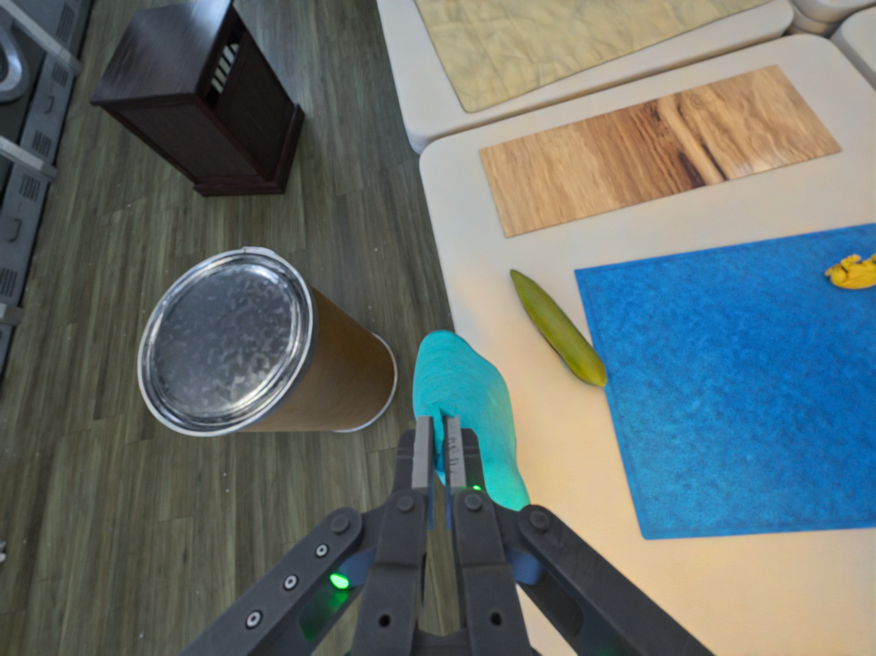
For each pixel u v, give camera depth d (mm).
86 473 1398
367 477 1204
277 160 1640
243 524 1228
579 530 338
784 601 297
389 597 72
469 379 205
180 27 1306
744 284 378
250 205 1695
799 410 334
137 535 1282
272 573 82
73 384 1546
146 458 1372
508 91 518
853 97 428
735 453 332
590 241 429
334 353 792
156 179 1873
